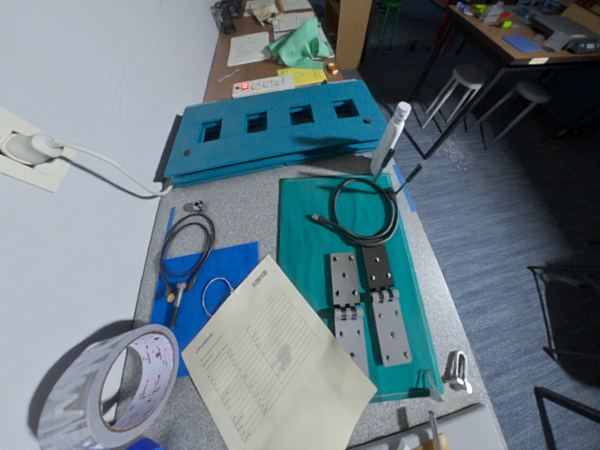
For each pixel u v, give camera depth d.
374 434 0.196
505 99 1.189
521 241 1.085
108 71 0.257
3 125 0.143
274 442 0.192
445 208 1.196
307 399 0.209
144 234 0.294
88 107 0.224
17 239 0.147
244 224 0.311
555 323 0.884
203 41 0.618
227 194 0.338
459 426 0.187
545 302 0.930
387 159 0.271
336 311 0.239
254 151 0.323
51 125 0.182
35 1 0.173
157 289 0.264
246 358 0.227
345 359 0.219
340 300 0.251
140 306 0.257
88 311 0.197
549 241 1.080
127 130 0.283
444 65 1.992
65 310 0.176
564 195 1.226
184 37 0.492
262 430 0.198
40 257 0.162
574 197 1.218
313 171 0.356
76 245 0.195
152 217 0.316
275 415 0.204
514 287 0.971
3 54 0.147
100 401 0.133
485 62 2.040
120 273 0.243
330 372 0.218
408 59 2.042
